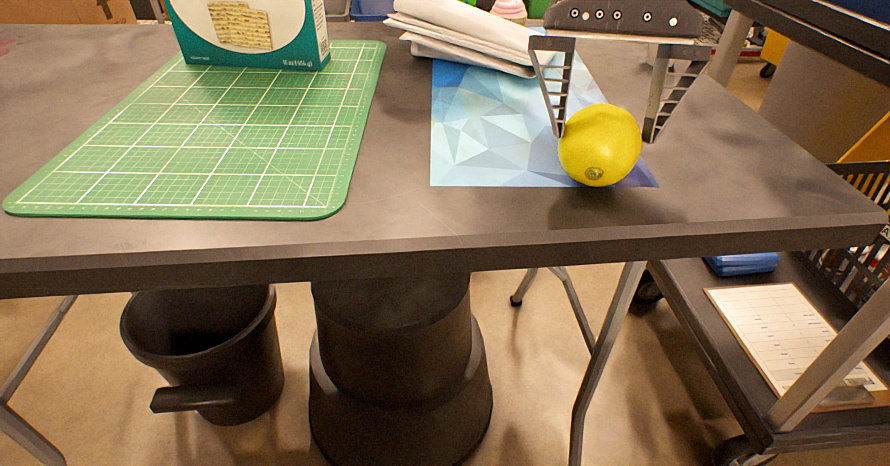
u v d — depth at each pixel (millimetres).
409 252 401
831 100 1696
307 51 639
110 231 398
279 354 1049
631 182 472
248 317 1105
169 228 403
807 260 1156
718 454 937
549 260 426
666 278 1106
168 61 673
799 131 1812
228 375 898
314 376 892
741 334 1001
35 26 776
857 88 1637
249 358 912
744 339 992
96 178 451
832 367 695
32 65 656
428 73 668
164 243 388
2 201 425
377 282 806
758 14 783
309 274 405
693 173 488
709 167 497
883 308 617
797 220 436
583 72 683
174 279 392
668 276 1097
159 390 870
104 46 719
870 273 987
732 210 441
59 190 435
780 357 959
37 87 604
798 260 1187
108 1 2460
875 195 1158
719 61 904
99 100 582
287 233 402
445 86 635
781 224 434
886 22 658
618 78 671
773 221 434
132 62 675
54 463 767
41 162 474
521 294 1247
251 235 399
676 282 1080
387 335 730
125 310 891
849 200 457
